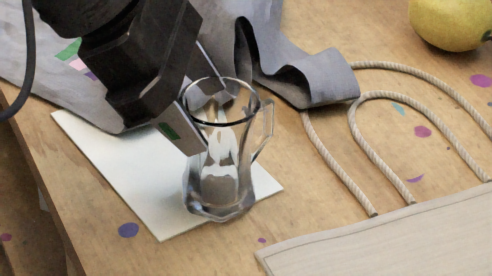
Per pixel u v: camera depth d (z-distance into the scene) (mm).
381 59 1187
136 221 994
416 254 967
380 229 988
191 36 926
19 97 747
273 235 985
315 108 1121
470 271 954
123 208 1006
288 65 1127
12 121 1114
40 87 1121
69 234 979
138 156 1055
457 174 1052
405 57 1191
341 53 1194
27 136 1078
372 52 1196
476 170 1048
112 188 1025
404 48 1203
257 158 1062
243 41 1115
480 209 1011
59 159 1054
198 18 941
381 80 1159
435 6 1159
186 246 972
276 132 1092
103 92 1117
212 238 980
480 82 1161
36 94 1120
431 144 1084
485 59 1192
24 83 756
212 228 989
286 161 1060
